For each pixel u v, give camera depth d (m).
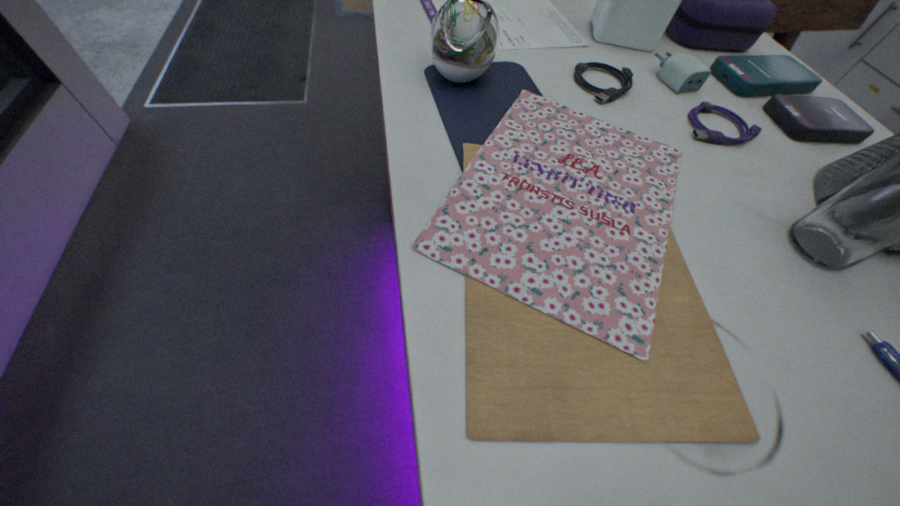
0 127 1.064
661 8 0.432
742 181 0.343
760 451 0.205
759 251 0.294
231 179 1.454
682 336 0.240
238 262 1.246
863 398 0.230
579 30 0.493
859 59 1.222
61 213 1.203
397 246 0.260
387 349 1.129
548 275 0.255
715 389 0.221
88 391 0.974
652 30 0.454
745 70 0.438
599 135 0.358
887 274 0.295
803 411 0.221
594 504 0.182
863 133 0.391
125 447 0.912
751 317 0.256
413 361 0.214
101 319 1.087
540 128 0.352
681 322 0.246
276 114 1.709
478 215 0.279
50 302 1.099
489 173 0.307
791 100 0.410
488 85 0.388
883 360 0.247
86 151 1.329
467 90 0.379
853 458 0.208
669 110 0.401
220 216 1.347
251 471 0.914
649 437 0.201
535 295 0.245
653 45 0.469
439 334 0.225
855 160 0.327
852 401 0.228
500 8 0.506
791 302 0.268
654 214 0.300
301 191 1.456
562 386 0.214
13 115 1.106
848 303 0.273
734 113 0.398
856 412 0.224
